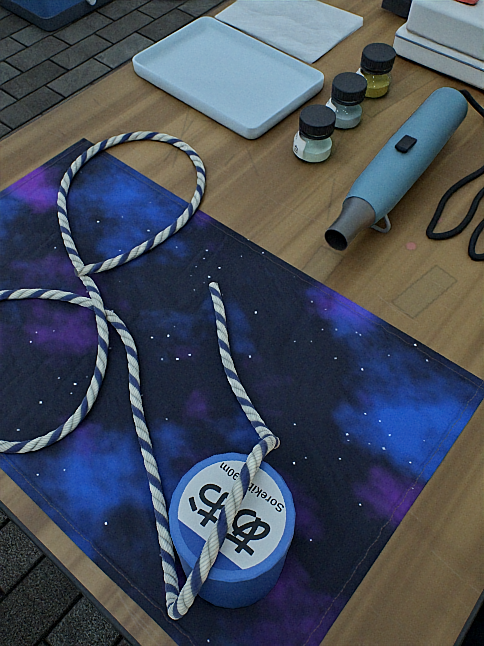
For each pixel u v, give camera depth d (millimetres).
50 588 1027
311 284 516
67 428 430
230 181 592
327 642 361
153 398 453
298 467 422
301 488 413
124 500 408
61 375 464
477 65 653
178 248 540
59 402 451
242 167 603
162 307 502
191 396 454
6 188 583
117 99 666
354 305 503
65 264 528
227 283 517
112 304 503
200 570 294
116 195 578
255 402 451
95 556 387
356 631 364
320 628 364
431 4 645
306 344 481
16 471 420
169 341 482
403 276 523
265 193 582
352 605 372
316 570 383
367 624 366
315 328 490
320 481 416
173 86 653
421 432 437
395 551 391
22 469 421
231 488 326
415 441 433
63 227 543
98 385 452
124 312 499
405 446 431
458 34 644
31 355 474
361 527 398
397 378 463
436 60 679
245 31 742
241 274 522
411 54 694
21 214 563
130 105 660
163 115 651
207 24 737
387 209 518
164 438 434
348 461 424
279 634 362
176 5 2121
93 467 421
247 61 704
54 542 393
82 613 1005
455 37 648
